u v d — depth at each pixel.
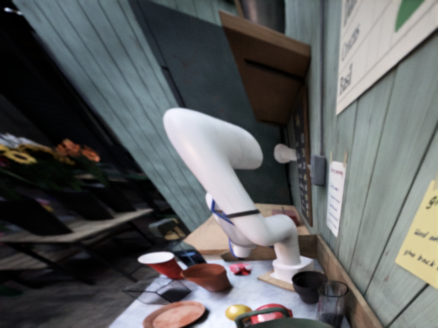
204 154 0.244
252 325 0.303
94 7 1.020
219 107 1.069
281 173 1.457
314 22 0.340
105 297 1.345
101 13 1.039
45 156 1.191
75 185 1.308
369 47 0.197
